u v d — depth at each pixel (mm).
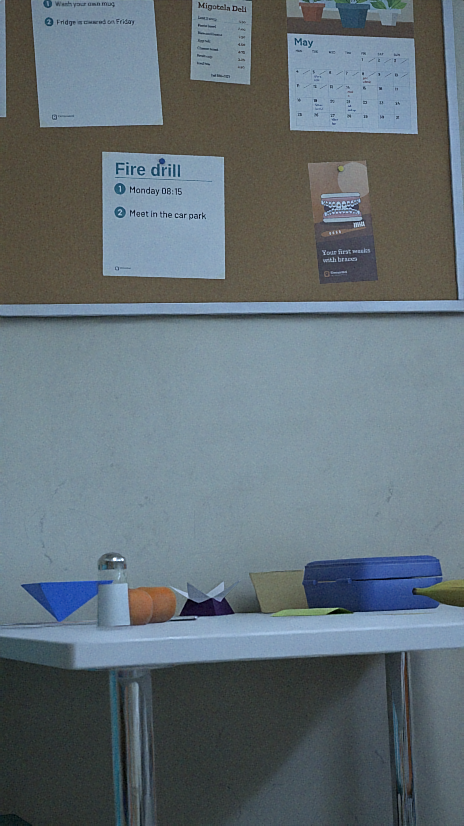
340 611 2710
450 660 3334
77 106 3256
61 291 3223
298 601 3061
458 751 3323
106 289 3241
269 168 3325
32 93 3241
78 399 3227
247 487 3279
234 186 3308
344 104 3365
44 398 3214
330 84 3363
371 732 3291
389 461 3341
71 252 3233
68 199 3239
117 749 1903
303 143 3343
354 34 3381
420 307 3360
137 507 3233
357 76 3375
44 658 1975
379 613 2633
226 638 1876
